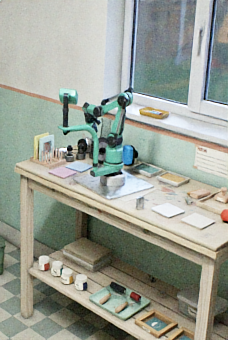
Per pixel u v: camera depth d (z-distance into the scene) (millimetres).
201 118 3365
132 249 3744
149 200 2988
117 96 3080
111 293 3406
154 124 3371
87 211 3132
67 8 3724
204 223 2726
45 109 4077
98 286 3482
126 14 3604
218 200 2983
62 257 3795
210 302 2656
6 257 4479
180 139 3295
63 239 4226
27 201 3494
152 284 3517
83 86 3763
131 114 3481
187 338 3035
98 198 3003
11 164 4496
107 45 3572
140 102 3667
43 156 3446
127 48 3653
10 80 4293
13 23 4137
